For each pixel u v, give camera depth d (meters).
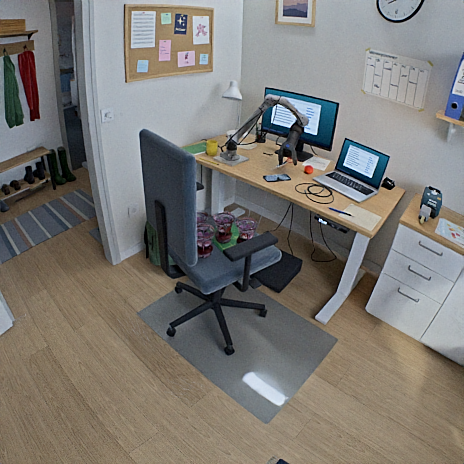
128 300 1.943
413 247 1.426
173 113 2.036
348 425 1.249
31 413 1.229
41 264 2.189
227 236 1.540
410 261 1.466
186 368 1.558
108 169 1.864
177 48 1.789
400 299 1.589
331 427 1.252
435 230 1.346
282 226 2.668
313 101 1.789
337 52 1.693
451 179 1.505
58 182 3.284
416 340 1.638
